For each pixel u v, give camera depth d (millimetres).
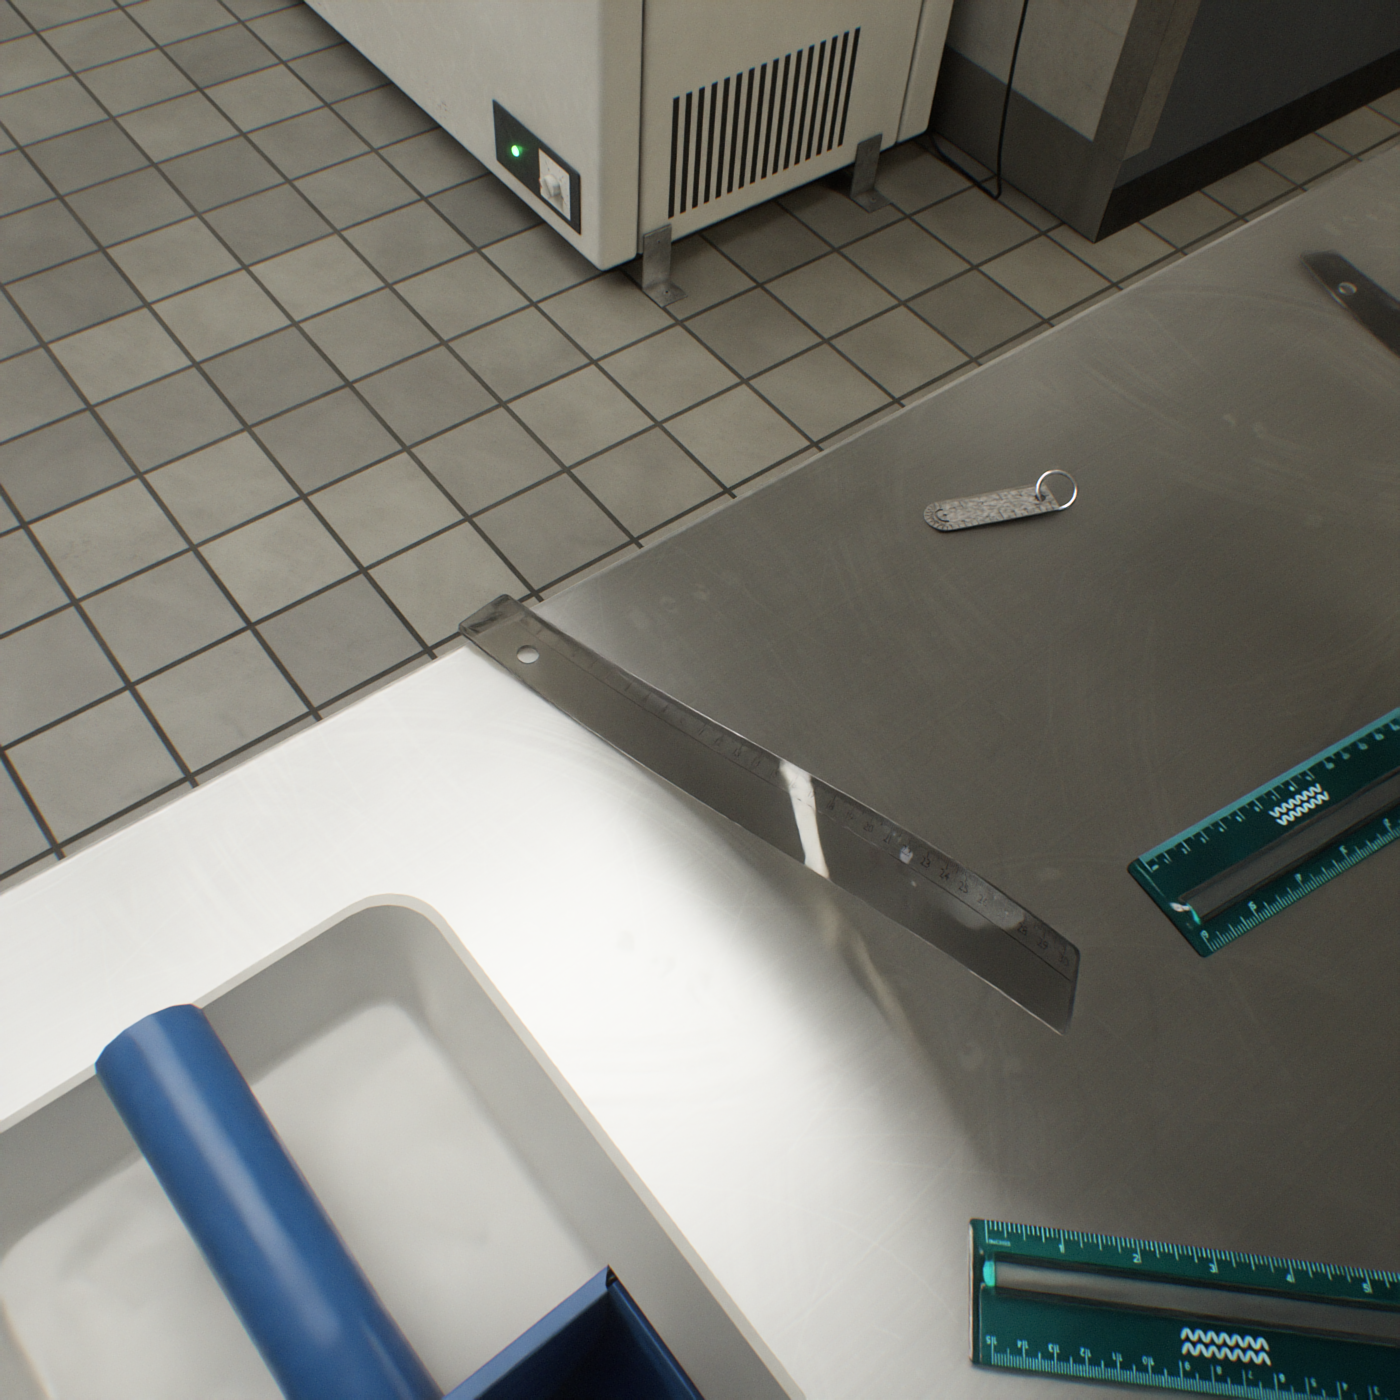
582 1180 452
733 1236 461
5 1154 441
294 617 1706
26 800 1537
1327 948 535
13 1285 437
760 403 1974
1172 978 524
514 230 2174
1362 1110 498
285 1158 388
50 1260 442
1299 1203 477
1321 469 690
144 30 2448
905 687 598
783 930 527
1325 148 2430
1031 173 2266
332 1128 471
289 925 518
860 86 2102
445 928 488
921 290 2141
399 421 1914
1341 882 553
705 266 2147
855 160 2213
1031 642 616
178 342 1983
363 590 1737
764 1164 475
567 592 619
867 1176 475
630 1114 483
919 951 525
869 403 1986
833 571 634
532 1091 464
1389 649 625
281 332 2007
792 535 646
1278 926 540
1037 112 2196
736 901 533
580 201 1971
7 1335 428
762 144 2053
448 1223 455
